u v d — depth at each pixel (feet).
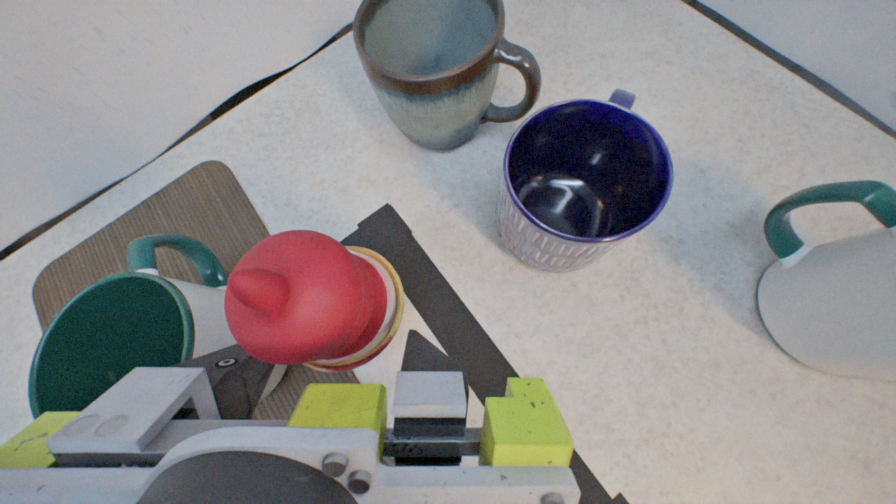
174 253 0.890
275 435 0.239
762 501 0.612
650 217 0.516
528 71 0.619
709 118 0.844
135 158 0.970
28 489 0.241
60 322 0.525
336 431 0.245
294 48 1.012
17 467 0.278
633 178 0.648
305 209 0.896
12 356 0.865
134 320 0.633
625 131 0.608
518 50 0.606
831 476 0.612
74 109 0.801
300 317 0.339
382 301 0.488
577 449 0.668
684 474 0.637
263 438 0.236
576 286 0.760
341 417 0.258
